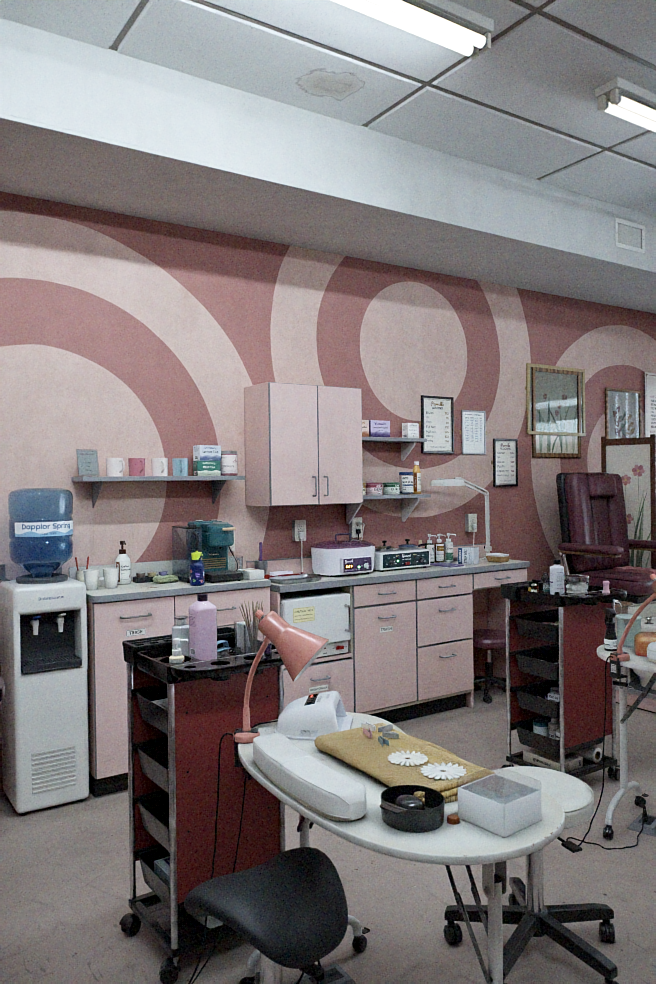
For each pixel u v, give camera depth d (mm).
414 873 2700
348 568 4191
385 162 3768
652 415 6200
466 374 5089
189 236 3999
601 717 3461
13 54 2814
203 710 2175
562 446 5608
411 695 4367
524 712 3617
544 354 5512
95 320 3729
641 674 4639
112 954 2256
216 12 2781
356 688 4154
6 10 2745
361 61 3123
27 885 2652
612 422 5931
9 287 3511
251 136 3358
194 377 4015
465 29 2775
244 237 4176
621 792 3043
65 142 3000
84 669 3333
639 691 4569
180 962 2133
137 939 2329
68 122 2924
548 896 2540
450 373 5011
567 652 3331
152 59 3078
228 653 2419
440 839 1454
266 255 4252
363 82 3276
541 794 1656
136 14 2793
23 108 2834
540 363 5489
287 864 1792
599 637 3452
